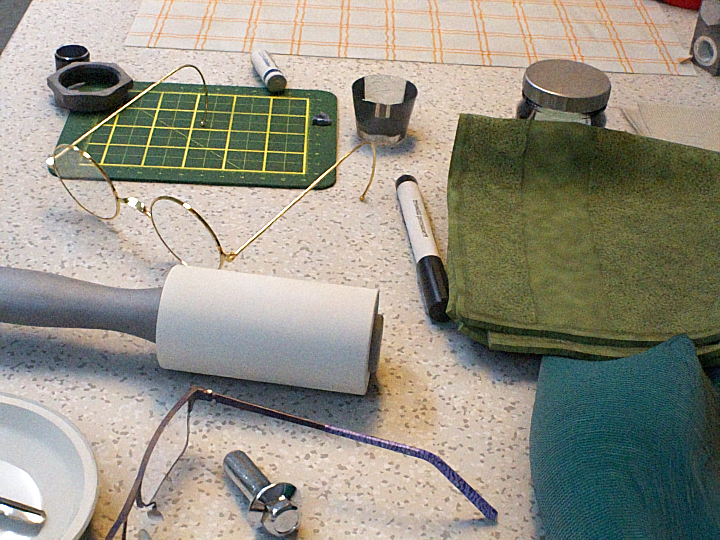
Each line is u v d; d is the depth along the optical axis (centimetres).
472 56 89.0
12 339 58.3
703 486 46.8
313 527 49.4
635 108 83.0
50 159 67.0
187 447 52.9
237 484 50.2
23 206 68.2
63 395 55.1
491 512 50.1
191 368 55.2
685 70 89.6
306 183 71.9
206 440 53.3
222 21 91.4
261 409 51.0
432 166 75.0
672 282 63.4
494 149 69.9
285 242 66.9
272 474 51.8
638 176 70.7
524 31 93.6
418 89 84.0
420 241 65.5
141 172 71.7
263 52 83.9
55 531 47.1
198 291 54.3
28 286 56.1
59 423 50.5
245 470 50.1
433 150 76.8
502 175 69.9
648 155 71.0
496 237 65.9
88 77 80.9
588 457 47.0
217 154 74.1
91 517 46.2
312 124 78.1
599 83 71.0
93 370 56.8
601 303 61.4
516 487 52.1
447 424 55.3
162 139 75.2
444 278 62.6
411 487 51.7
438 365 58.8
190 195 70.4
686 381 50.5
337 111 80.4
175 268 55.6
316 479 51.8
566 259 64.5
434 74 86.2
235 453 51.1
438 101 82.6
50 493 49.1
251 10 93.5
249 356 54.0
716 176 71.2
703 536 45.6
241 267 64.6
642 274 63.8
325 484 51.6
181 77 83.2
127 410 54.6
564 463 47.6
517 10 97.1
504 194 69.5
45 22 89.5
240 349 53.9
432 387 57.4
